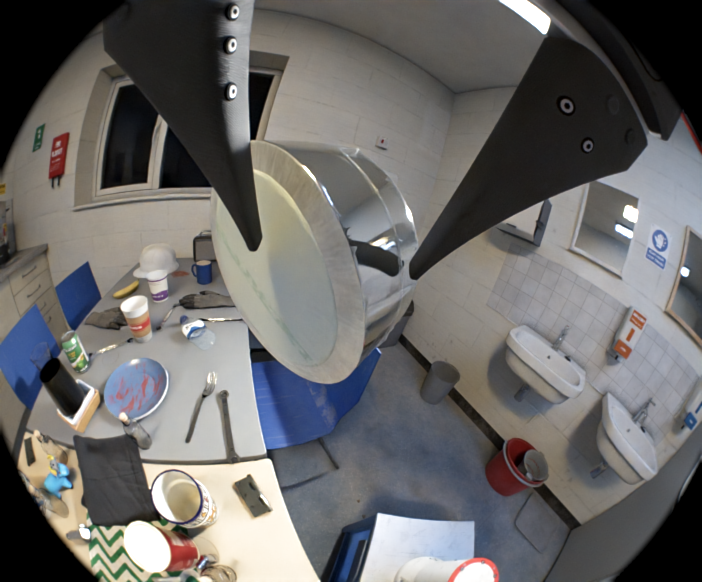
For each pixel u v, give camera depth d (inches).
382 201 2.94
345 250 2.36
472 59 25.76
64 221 15.06
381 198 2.91
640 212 12.38
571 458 23.10
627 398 15.00
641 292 14.80
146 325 16.79
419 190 62.24
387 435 44.98
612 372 19.78
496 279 47.56
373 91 39.59
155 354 16.47
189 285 30.65
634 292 16.39
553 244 33.16
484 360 50.50
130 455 6.92
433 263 2.78
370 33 25.88
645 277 13.71
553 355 30.76
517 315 42.23
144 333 16.62
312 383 34.21
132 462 6.61
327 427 27.44
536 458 29.51
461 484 33.49
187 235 39.50
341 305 2.83
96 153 16.96
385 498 30.40
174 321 22.02
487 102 38.05
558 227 31.42
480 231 2.07
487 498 29.23
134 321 15.04
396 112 45.31
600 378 22.18
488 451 41.88
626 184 13.66
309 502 27.26
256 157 2.51
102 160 19.72
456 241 2.30
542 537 14.65
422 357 71.81
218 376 17.79
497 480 31.06
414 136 51.46
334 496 29.44
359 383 25.90
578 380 23.30
